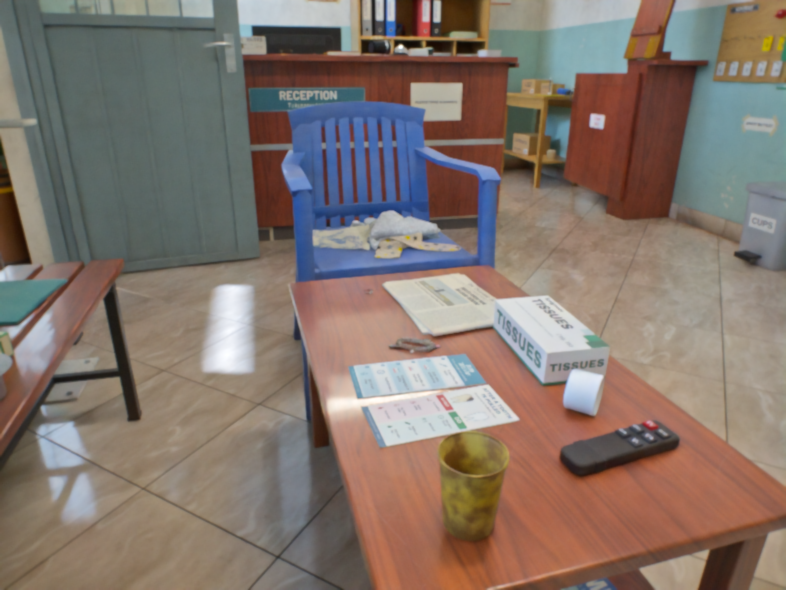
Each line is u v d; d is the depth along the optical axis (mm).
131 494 1264
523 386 873
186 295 2400
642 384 879
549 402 831
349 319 1109
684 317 2197
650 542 581
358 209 1836
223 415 1560
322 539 1145
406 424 775
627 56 3429
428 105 3088
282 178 3048
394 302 1192
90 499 1248
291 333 2054
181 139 2557
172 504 1236
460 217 3405
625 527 601
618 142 3622
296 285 1286
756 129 3032
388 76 2982
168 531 1163
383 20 4563
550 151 4757
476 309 1133
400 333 1050
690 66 3374
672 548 579
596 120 3894
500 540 584
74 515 1202
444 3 4907
